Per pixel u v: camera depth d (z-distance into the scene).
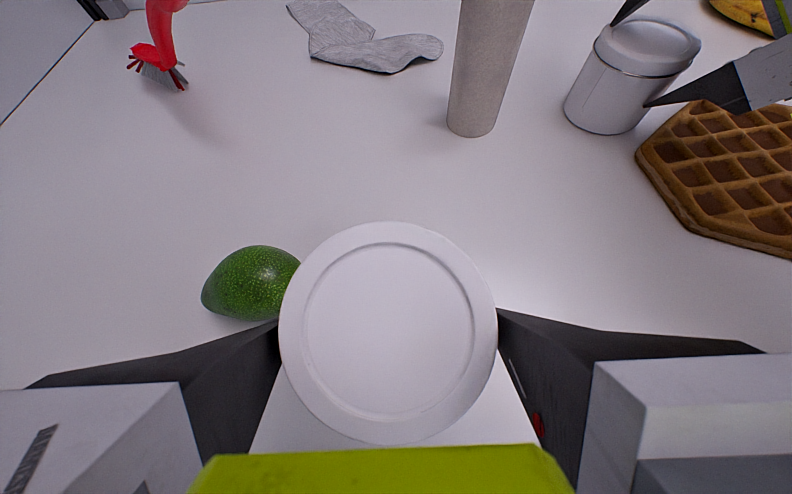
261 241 0.267
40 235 0.293
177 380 0.059
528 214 0.256
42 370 0.228
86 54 0.461
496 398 0.193
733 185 0.233
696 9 0.379
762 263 0.219
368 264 0.099
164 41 0.302
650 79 0.237
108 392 0.053
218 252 0.265
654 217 0.245
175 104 0.378
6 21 0.399
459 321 0.097
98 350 0.231
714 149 0.253
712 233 0.225
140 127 0.361
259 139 0.332
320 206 0.280
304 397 0.093
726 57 0.330
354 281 0.099
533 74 0.345
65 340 0.238
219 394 0.067
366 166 0.299
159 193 0.306
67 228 0.294
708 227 0.223
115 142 0.352
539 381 0.074
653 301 0.213
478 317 0.095
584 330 0.074
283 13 0.469
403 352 0.096
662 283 0.219
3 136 0.377
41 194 0.320
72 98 0.405
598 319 0.211
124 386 0.054
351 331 0.097
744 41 0.341
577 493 0.060
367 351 0.096
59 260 0.276
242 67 0.405
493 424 0.186
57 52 0.457
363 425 0.092
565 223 0.249
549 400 0.069
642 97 0.251
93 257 0.274
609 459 0.050
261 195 0.293
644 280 0.221
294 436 0.192
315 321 0.098
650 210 0.248
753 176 0.240
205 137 0.342
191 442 0.057
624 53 0.234
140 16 0.508
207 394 0.063
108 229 0.289
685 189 0.232
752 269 0.218
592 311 0.213
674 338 0.064
